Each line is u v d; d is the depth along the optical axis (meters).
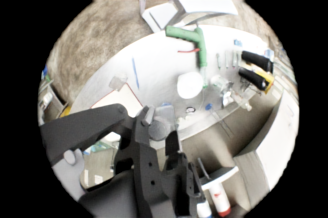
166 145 0.097
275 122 0.108
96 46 0.499
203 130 0.513
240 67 0.306
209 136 0.467
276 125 0.098
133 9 0.322
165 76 0.275
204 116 0.544
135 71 0.225
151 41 0.178
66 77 0.440
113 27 0.428
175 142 0.091
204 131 0.505
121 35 0.561
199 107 0.453
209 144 0.431
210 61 0.266
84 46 0.380
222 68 0.300
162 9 0.328
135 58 0.202
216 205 0.099
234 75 0.347
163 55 0.220
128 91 0.260
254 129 0.321
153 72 0.253
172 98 0.354
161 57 0.223
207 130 0.501
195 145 0.465
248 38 0.156
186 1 0.078
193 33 0.158
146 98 0.317
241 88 0.432
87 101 0.225
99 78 0.196
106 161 0.566
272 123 0.129
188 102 0.399
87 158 0.664
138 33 0.620
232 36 0.174
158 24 0.476
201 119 0.561
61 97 0.524
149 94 0.309
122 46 0.673
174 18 0.208
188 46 0.212
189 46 0.212
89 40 0.370
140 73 0.242
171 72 0.270
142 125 0.051
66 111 0.646
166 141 0.104
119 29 0.487
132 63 0.202
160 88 0.304
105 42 0.530
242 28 0.496
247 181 0.124
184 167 0.053
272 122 0.131
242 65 0.302
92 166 0.538
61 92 0.481
